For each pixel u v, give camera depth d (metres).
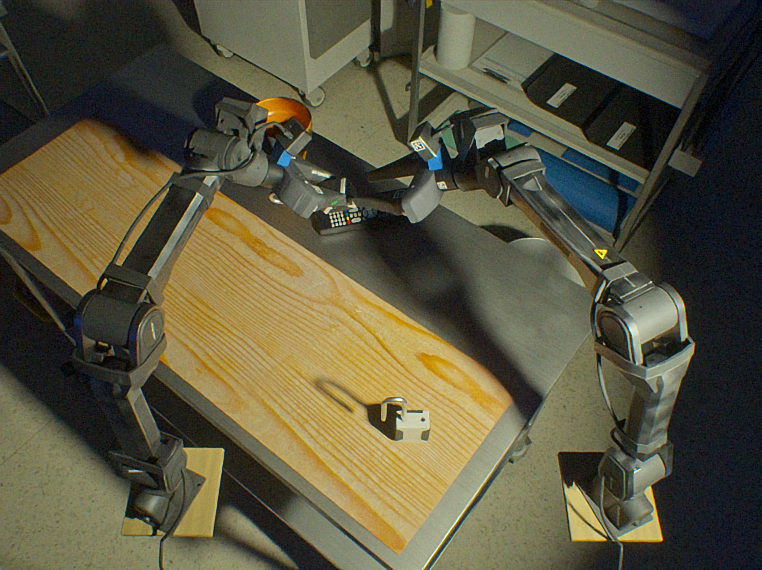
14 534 1.908
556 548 1.890
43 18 3.254
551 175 2.354
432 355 1.214
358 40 2.836
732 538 1.906
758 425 2.096
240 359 1.209
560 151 2.523
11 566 1.860
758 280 2.402
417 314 1.266
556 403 2.136
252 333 1.239
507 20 1.927
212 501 1.057
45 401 2.136
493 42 2.361
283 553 1.881
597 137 2.084
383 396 1.169
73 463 2.023
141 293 0.766
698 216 2.568
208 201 0.868
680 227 2.537
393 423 1.141
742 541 1.901
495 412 1.153
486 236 1.370
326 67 2.753
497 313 1.267
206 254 1.340
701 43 1.715
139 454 0.893
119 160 1.484
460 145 0.974
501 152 0.918
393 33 2.995
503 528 1.920
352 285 1.299
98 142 1.515
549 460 2.032
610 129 2.111
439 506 1.066
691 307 2.338
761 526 1.925
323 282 1.303
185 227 0.828
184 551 1.883
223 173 0.873
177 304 1.274
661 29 1.747
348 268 1.325
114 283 0.773
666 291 0.786
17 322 2.298
